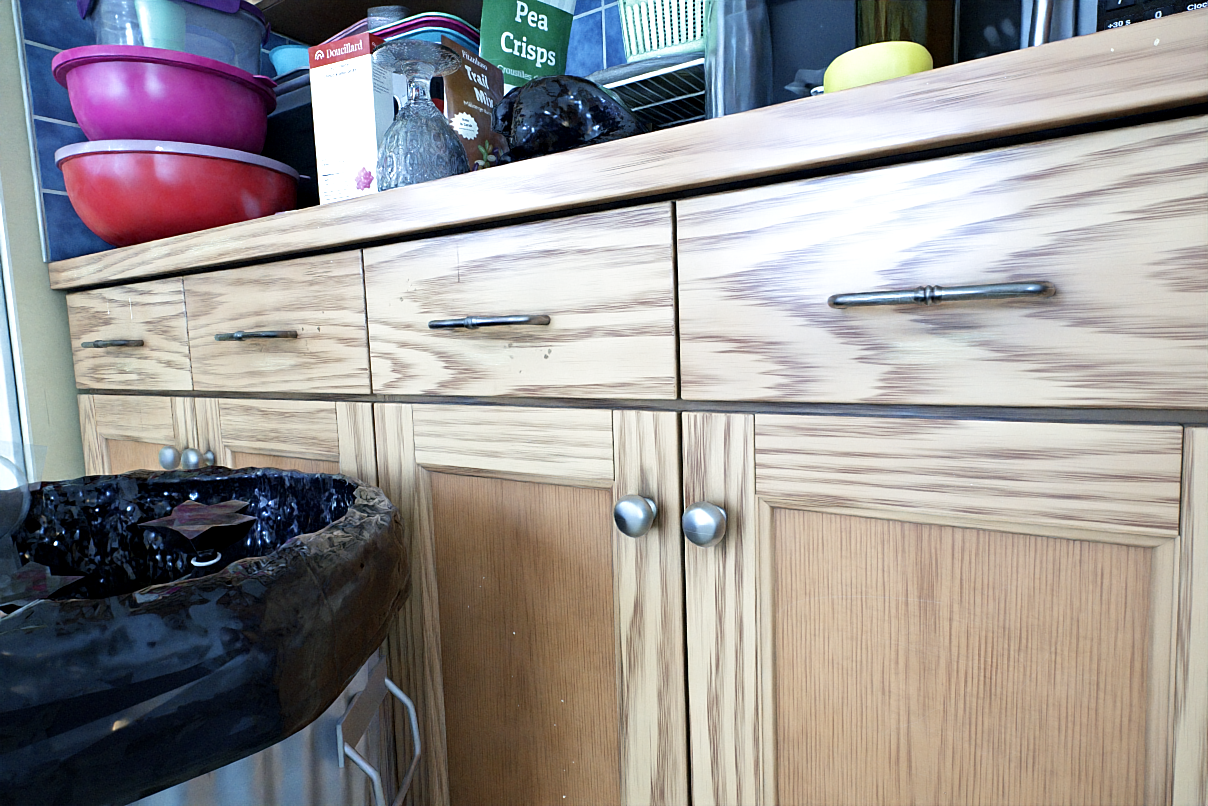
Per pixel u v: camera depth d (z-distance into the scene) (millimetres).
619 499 515
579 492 577
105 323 993
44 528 636
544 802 634
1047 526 393
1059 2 572
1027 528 399
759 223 462
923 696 444
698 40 801
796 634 487
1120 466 369
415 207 614
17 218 1013
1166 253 351
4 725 292
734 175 454
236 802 390
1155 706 376
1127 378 364
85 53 899
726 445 491
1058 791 409
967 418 413
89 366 1035
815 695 483
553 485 592
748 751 505
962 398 407
